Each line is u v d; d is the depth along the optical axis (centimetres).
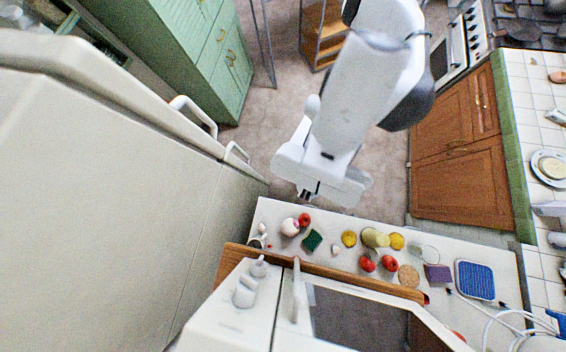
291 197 168.7
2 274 16.2
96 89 21.0
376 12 31.7
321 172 21.3
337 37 190.0
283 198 168.9
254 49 226.3
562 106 85.3
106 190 23.8
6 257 16.3
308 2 244.7
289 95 202.4
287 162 32.2
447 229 112.4
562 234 66.8
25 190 16.7
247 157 91.0
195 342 18.6
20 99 15.6
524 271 67.7
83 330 24.1
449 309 67.1
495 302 66.8
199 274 55.6
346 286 38.0
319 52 185.6
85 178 21.2
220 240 67.8
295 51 220.8
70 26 72.4
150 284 35.1
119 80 22.9
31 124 16.3
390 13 30.5
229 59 144.9
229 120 183.7
